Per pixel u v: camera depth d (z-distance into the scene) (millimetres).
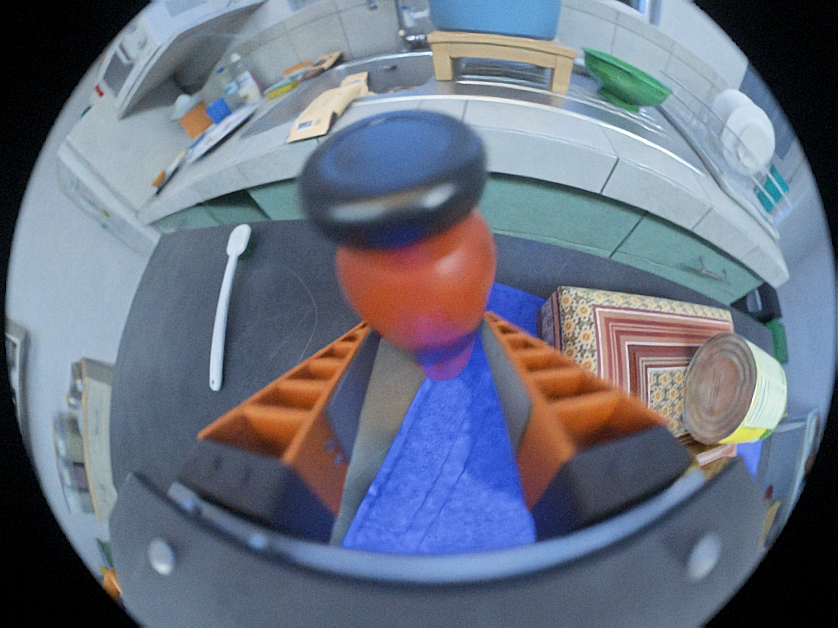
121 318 725
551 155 233
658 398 114
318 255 290
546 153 233
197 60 287
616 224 329
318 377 78
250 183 359
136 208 445
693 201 177
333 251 288
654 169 184
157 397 258
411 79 493
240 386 245
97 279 509
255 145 304
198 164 369
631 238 342
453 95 257
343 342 94
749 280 221
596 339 139
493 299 237
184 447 223
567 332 154
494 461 188
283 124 315
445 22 192
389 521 178
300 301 270
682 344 124
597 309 145
